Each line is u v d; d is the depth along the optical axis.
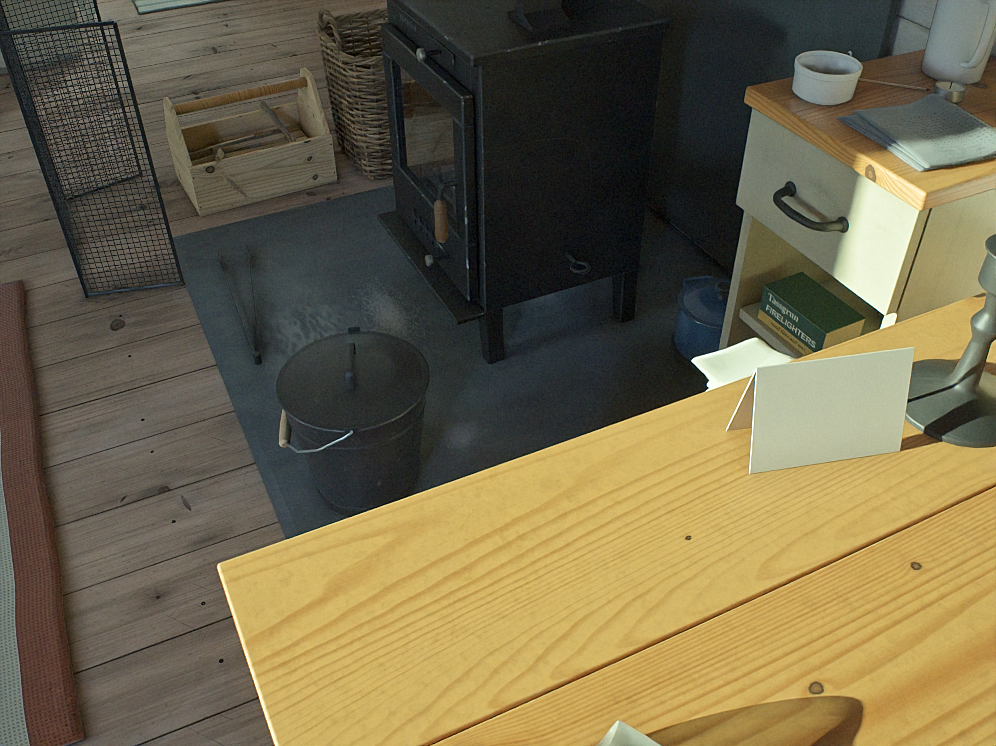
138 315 1.950
